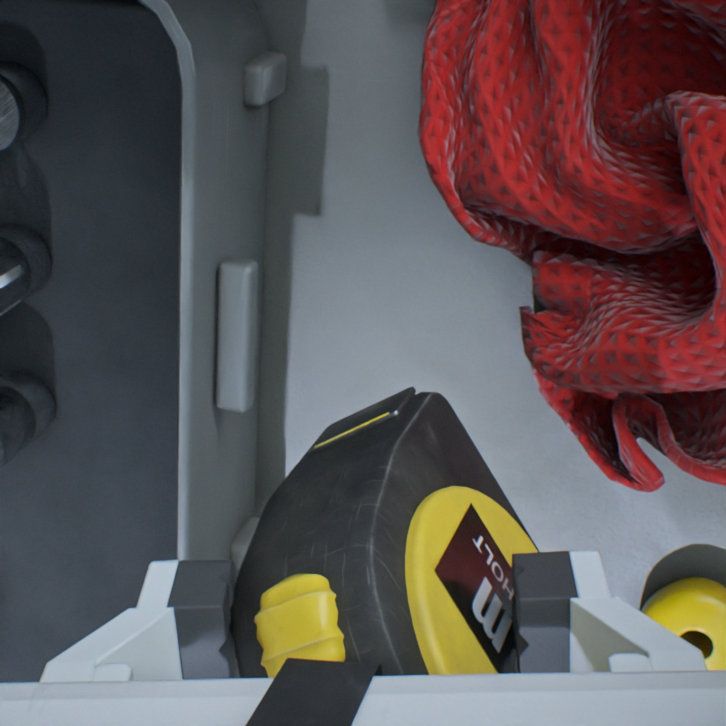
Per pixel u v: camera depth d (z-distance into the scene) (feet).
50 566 1.268
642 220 0.978
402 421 0.841
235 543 1.197
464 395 1.173
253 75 1.029
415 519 0.782
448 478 0.839
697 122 0.908
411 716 0.608
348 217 1.149
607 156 0.992
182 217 0.951
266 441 1.257
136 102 1.066
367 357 1.191
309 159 1.142
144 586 0.776
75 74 1.075
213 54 0.956
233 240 1.065
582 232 0.998
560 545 1.194
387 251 1.148
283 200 1.163
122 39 1.051
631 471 1.064
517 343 1.139
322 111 1.123
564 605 0.738
